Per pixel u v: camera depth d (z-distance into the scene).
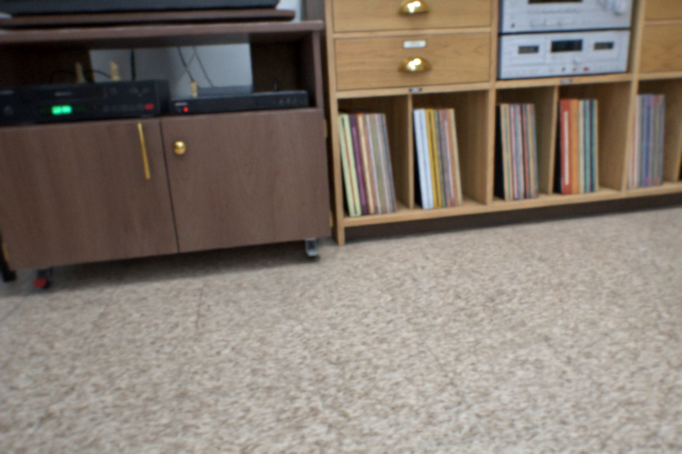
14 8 1.204
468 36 1.551
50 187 1.313
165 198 1.374
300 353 1.029
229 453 0.765
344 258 1.541
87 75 1.687
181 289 1.376
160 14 1.277
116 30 1.252
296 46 1.738
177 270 1.515
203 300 1.300
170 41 1.462
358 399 0.876
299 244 1.689
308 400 0.880
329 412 0.846
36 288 1.435
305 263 1.517
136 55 1.793
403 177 1.751
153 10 1.292
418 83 1.559
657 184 1.850
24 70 1.533
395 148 1.810
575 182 1.786
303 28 1.331
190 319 1.201
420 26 1.516
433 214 1.681
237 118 1.355
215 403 0.885
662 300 1.172
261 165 1.399
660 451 0.725
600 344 1.005
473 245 1.594
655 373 0.904
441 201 1.710
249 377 0.956
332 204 1.687
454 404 0.849
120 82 1.309
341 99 1.929
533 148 1.720
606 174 1.860
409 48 1.527
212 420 0.841
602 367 0.930
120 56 1.784
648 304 1.156
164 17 1.281
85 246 1.368
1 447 0.804
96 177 1.328
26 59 1.556
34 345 1.118
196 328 1.156
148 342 1.105
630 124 1.730
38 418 0.870
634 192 1.802
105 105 1.317
